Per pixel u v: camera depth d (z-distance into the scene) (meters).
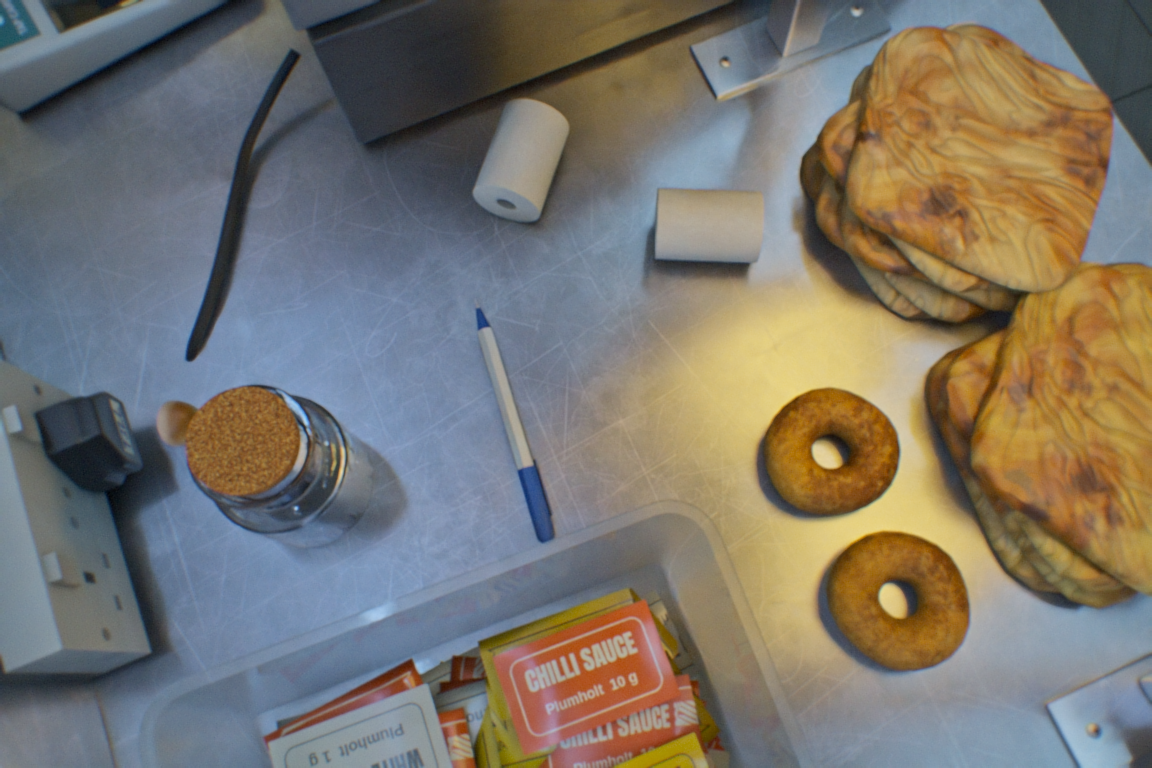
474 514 0.529
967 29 0.552
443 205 0.582
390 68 0.533
